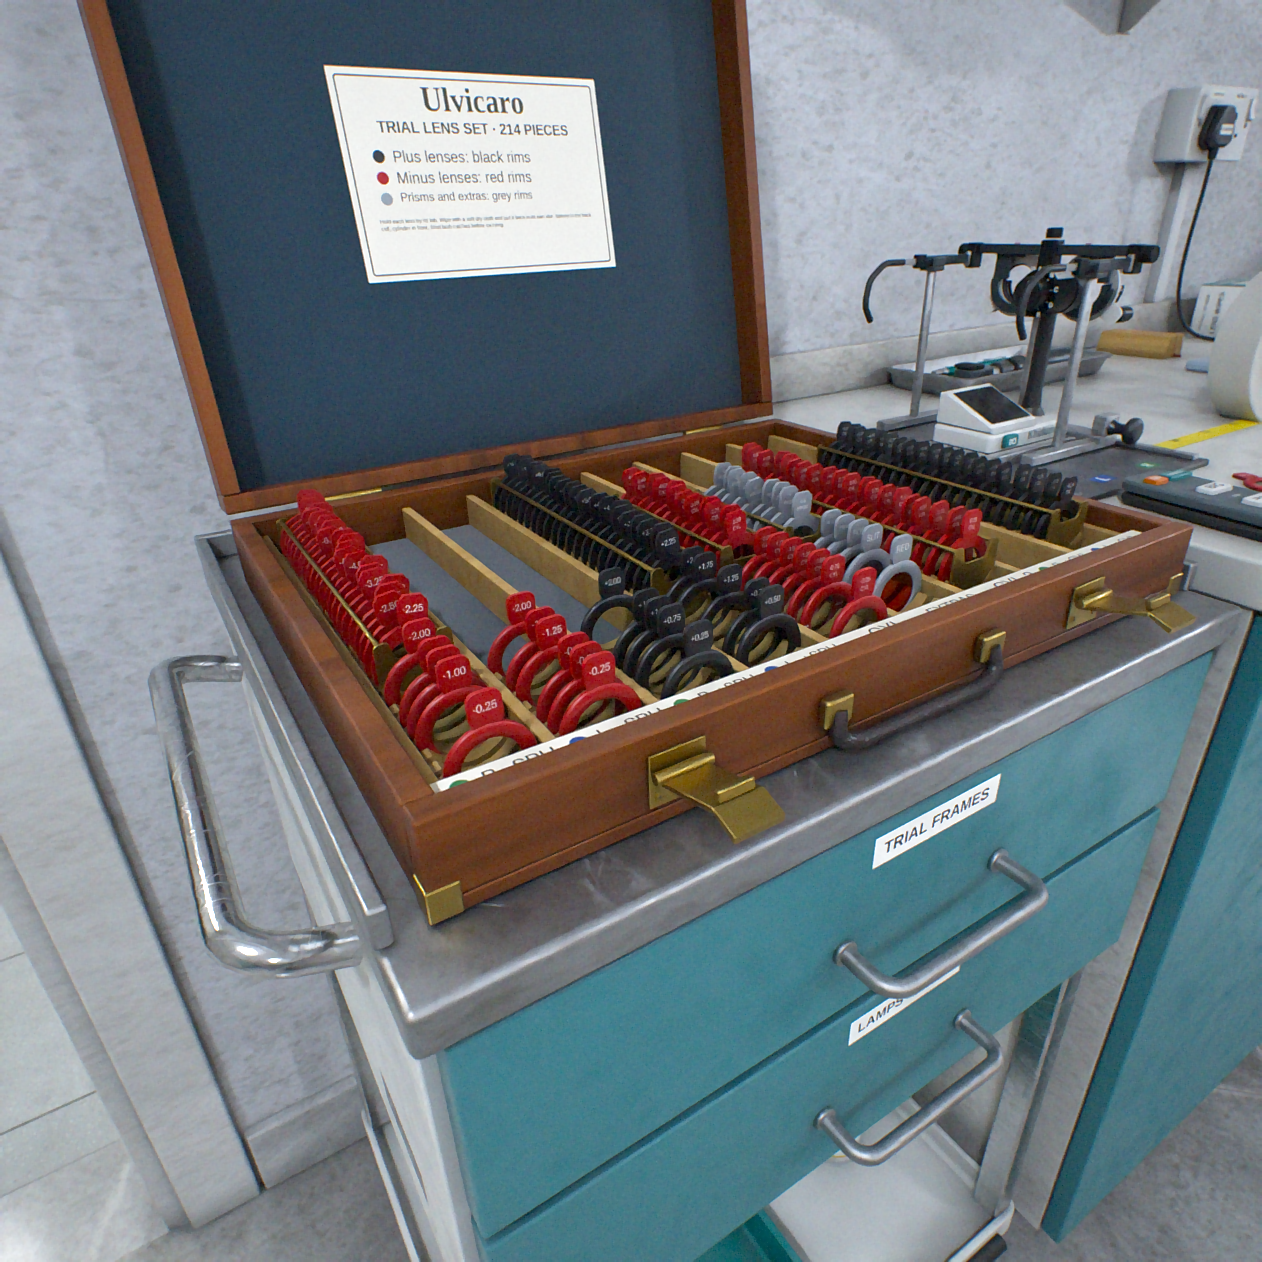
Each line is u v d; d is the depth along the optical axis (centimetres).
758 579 37.4
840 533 45.0
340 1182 96.1
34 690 63.2
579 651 32.1
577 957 27.7
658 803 31.2
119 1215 93.5
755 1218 76.9
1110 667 42.0
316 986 90.0
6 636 60.9
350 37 53.6
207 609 69.2
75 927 71.8
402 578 38.3
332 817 30.4
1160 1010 66.3
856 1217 79.4
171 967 79.2
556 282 64.3
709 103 67.8
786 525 47.5
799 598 40.7
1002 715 38.3
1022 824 43.5
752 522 49.9
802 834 32.1
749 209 68.6
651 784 30.6
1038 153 100.9
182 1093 84.1
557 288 64.4
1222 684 52.3
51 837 67.9
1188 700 49.4
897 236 94.0
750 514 49.3
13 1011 118.5
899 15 83.3
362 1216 92.7
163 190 50.2
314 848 43.5
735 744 32.6
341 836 29.4
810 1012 38.8
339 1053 95.3
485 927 27.8
